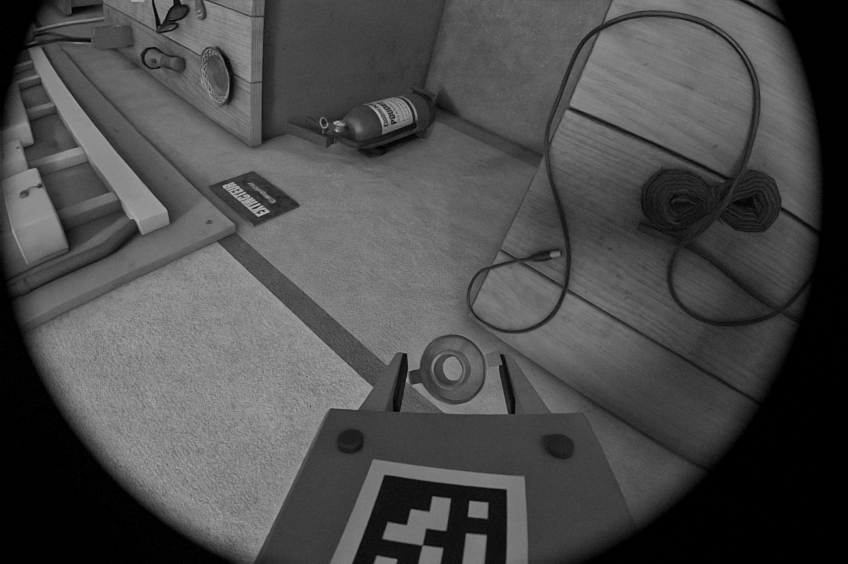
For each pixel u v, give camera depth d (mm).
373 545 53
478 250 688
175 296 462
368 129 805
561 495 60
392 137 878
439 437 79
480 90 1221
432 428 82
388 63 1101
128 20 1027
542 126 1139
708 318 335
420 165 927
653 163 325
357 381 426
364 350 464
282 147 849
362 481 67
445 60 1258
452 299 570
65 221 469
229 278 509
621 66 314
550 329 456
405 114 892
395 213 729
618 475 378
